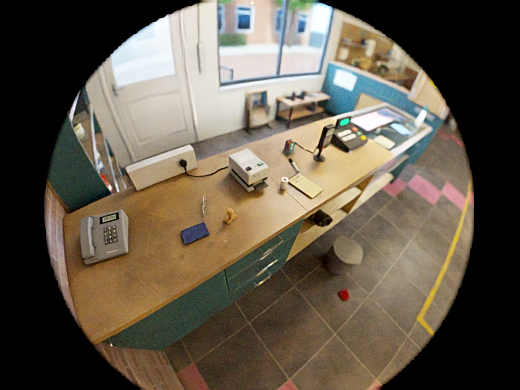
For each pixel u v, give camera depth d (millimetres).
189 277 705
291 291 1612
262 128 3413
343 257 1554
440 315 1475
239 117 3178
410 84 5181
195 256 762
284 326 1430
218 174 1093
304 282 1671
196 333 1350
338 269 1656
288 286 1639
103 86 1715
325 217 1397
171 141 2722
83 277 653
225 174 1097
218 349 1294
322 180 1125
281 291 1607
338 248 1605
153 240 792
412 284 1695
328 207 1627
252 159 1002
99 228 740
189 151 1012
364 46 3413
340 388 1151
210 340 1328
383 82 2849
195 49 2069
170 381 1002
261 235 849
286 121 3673
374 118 1852
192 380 1144
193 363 1218
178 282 689
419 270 1797
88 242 677
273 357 1286
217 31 2083
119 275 680
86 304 590
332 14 2715
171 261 740
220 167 1135
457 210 2450
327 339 1379
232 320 1433
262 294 1580
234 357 1269
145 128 2364
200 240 811
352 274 1744
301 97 3265
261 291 1596
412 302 1579
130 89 1943
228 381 1165
